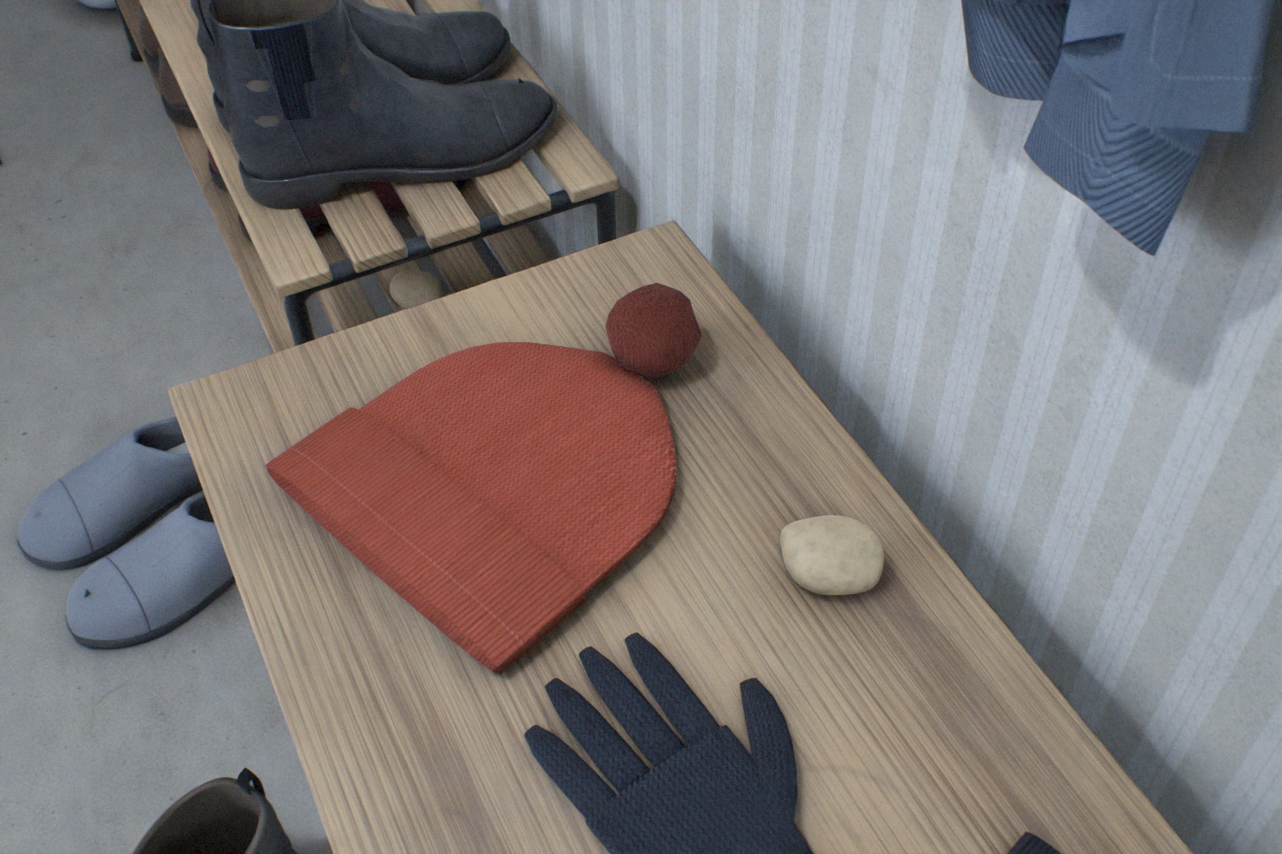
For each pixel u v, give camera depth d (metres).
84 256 1.730
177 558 1.318
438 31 1.232
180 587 1.319
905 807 0.706
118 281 1.695
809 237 0.918
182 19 1.349
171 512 1.440
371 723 0.748
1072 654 0.793
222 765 1.237
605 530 0.812
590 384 0.894
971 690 0.752
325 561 0.824
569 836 0.700
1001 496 0.805
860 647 0.773
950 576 0.805
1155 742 0.746
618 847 0.682
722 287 0.983
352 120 1.101
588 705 0.740
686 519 0.839
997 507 0.814
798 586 0.803
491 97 1.162
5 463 1.494
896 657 0.768
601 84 1.181
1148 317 0.630
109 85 1.992
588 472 0.839
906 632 0.779
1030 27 0.584
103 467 1.399
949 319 0.790
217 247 1.735
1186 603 0.678
